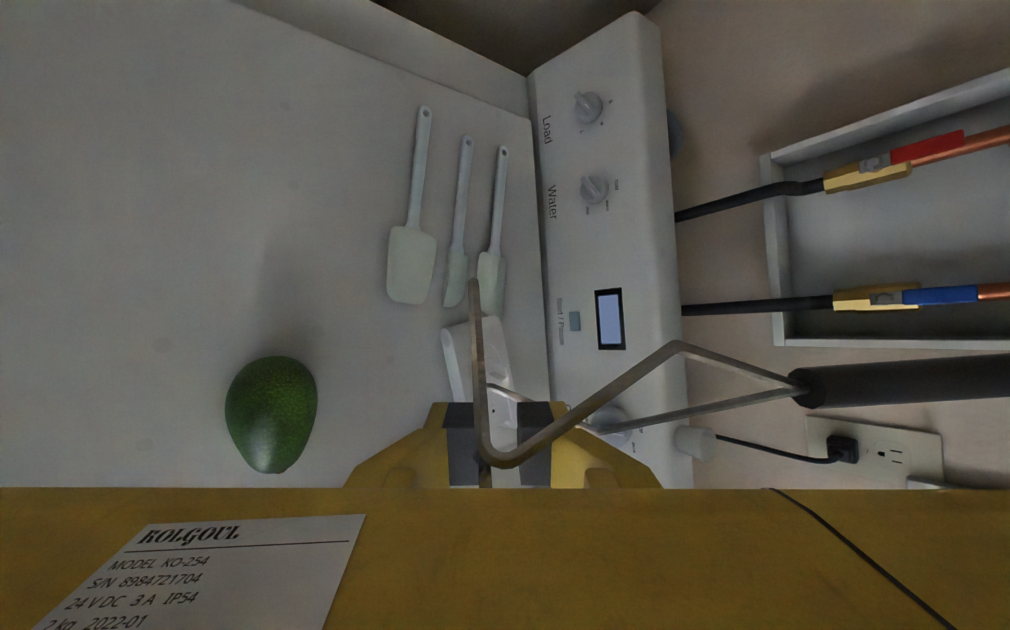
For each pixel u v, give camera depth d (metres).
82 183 0.253
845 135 0.388
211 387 0.291
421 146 0.411
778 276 0.439
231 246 0.304
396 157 0.399
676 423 0.452
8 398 0.229
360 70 0.380
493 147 0.486
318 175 0.349
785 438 0.493
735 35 0.521
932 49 0.373
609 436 0.463
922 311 0.379
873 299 0.367
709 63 0.552
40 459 0.235
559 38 0.676
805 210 0.456
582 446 0.076
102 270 0.257
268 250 0.320
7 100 0.235
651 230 0.445
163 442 0.272
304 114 0.344
